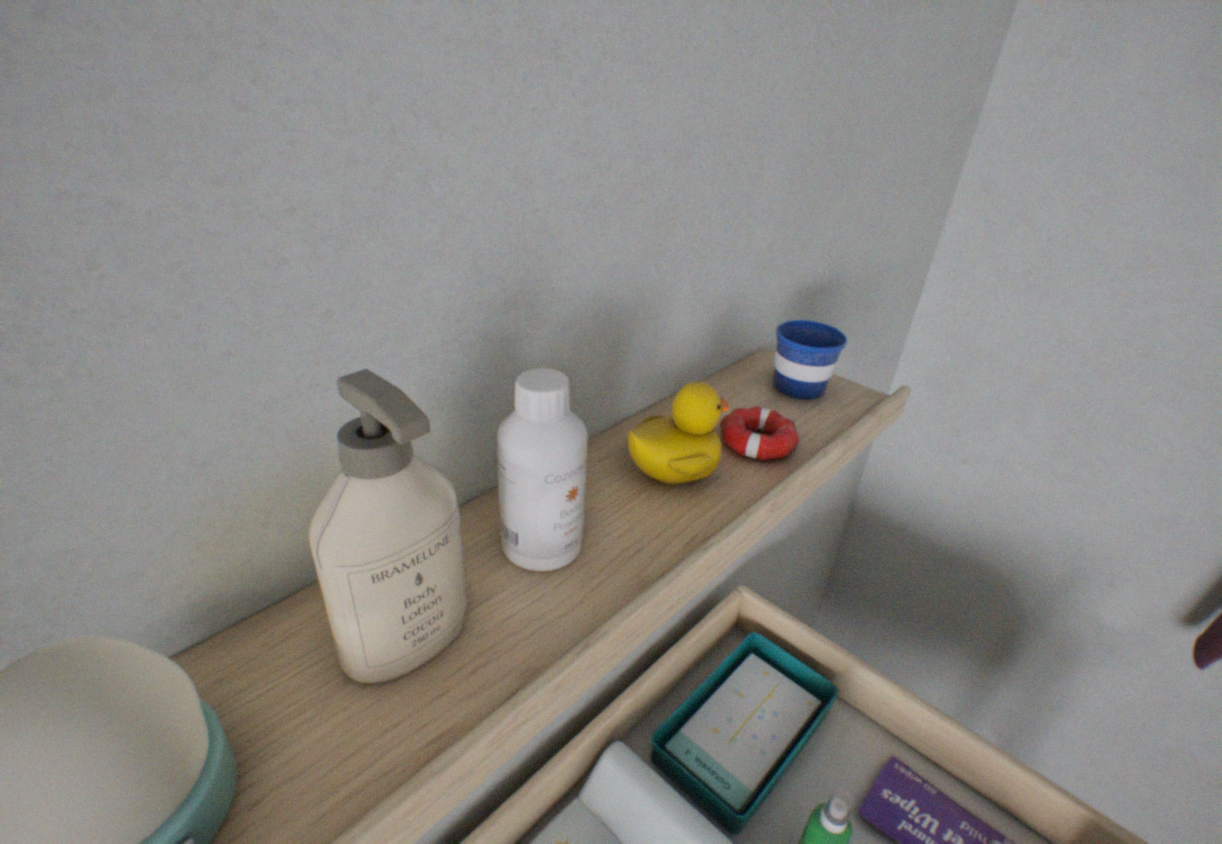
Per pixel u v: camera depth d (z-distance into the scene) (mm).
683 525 475
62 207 250
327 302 343
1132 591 1069
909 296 1085
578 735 742
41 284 255
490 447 481
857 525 1389
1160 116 847
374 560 304
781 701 852
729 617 938
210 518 344
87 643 254
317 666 358
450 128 355
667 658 837
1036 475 1107
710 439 509
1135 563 1051
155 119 260
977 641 1293
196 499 334
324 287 339
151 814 250
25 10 222
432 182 360
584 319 501
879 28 654
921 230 995
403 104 331
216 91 271
